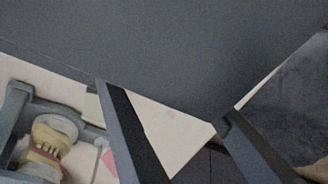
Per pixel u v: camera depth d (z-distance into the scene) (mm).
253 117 928
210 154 1754
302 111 892
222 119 131
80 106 576
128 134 104
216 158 1753
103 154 663
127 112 112
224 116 132
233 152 129
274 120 930
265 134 985
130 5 89
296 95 862
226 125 129
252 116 924
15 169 627
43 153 521
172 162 664
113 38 95
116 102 115
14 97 520
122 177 101
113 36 95
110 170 695
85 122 585
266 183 116
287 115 909
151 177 94
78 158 678
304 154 984
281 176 113
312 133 930
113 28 93
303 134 945
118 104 114
